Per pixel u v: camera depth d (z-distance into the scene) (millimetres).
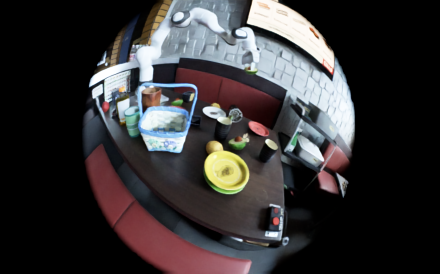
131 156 313
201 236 666
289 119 1249
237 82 1167
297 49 727
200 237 656
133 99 634
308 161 928
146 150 364
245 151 517
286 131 1347
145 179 274
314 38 475
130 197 389
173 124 448
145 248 197
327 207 830
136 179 874
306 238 518
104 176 351
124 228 213
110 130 351
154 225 338
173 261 207
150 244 235
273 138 696
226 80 1191
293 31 610
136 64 686
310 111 870
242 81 1161
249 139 608
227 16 877
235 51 1137
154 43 464
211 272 199
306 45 623
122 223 228
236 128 668
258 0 507
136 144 366
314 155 843
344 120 721
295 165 1488
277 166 479
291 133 1326
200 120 609
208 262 253
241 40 531
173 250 264
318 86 864
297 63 881
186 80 1348
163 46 1365
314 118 767
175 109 420
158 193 261
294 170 1389
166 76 1246
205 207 271
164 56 1459
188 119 391
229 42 587
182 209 247
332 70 539
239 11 779
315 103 984
